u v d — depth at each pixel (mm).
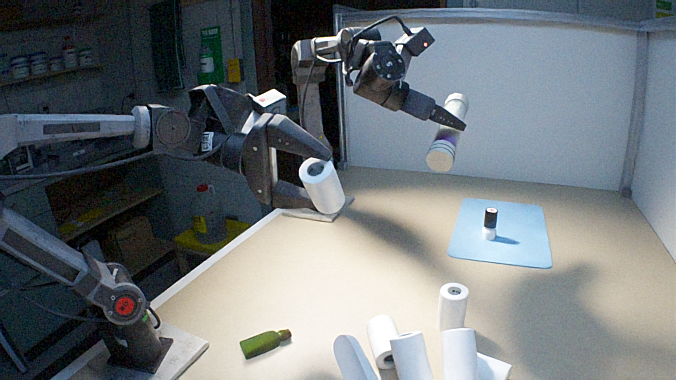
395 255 779
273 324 583
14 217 314
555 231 827
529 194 1051
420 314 595
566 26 936
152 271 2174
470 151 1193
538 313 565
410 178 1225
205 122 504
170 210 2242
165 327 549
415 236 853
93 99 2108
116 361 458
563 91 1009
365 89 606
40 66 1587
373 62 541
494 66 1067
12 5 1292
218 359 503
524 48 1012
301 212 979
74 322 1599
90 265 382
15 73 1452
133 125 406
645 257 672
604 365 430
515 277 671
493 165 1179
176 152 2074
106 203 1964
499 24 1014
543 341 502
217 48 1710
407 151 1277
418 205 1017
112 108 1948
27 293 1285
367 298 645
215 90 485
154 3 1743
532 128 1088
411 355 430
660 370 390
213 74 1713
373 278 703
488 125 1140
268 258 784
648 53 833
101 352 475
